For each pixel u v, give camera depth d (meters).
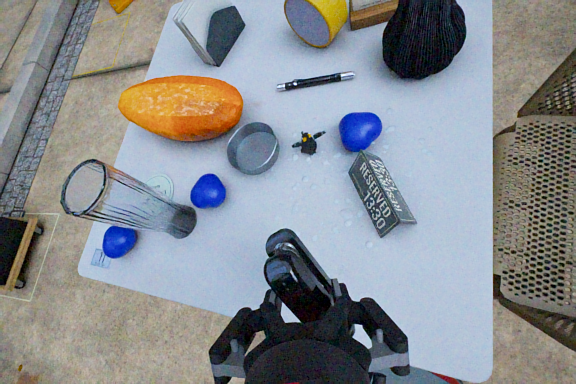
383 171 0.424
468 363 0.341
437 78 0.462
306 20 0.514
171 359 1.269
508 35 1.192
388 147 0.454
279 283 0.255
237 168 0.506
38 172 2.053
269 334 0.223
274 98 0.565
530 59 1.133
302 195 0.481
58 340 1.522
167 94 0.536
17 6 3.147
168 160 0.613
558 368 0.843
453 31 0.406
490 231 0.374
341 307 0.219
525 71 1.125
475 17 0.471
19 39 2.864
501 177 0.647
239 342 0.216
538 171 0.679
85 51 2.344
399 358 0.181
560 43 1.112
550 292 0.564
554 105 0.635
